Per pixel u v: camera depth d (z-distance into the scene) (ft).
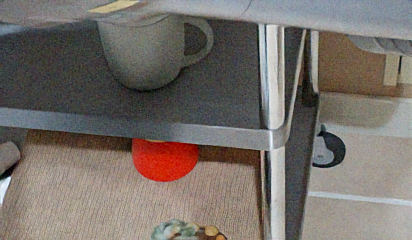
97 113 3.405
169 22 3.262
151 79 3.404
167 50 3.334
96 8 1.533
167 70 3.402
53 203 4.623
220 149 4.681
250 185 4.622
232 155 4.754
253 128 3.225
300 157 4.736
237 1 1.723
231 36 3.627
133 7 1.538
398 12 2.111
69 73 3.548
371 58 5.075
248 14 1.772
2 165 4.699
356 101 5.263
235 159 4.735
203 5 1.671
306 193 4.507
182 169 4.590
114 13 1.622
